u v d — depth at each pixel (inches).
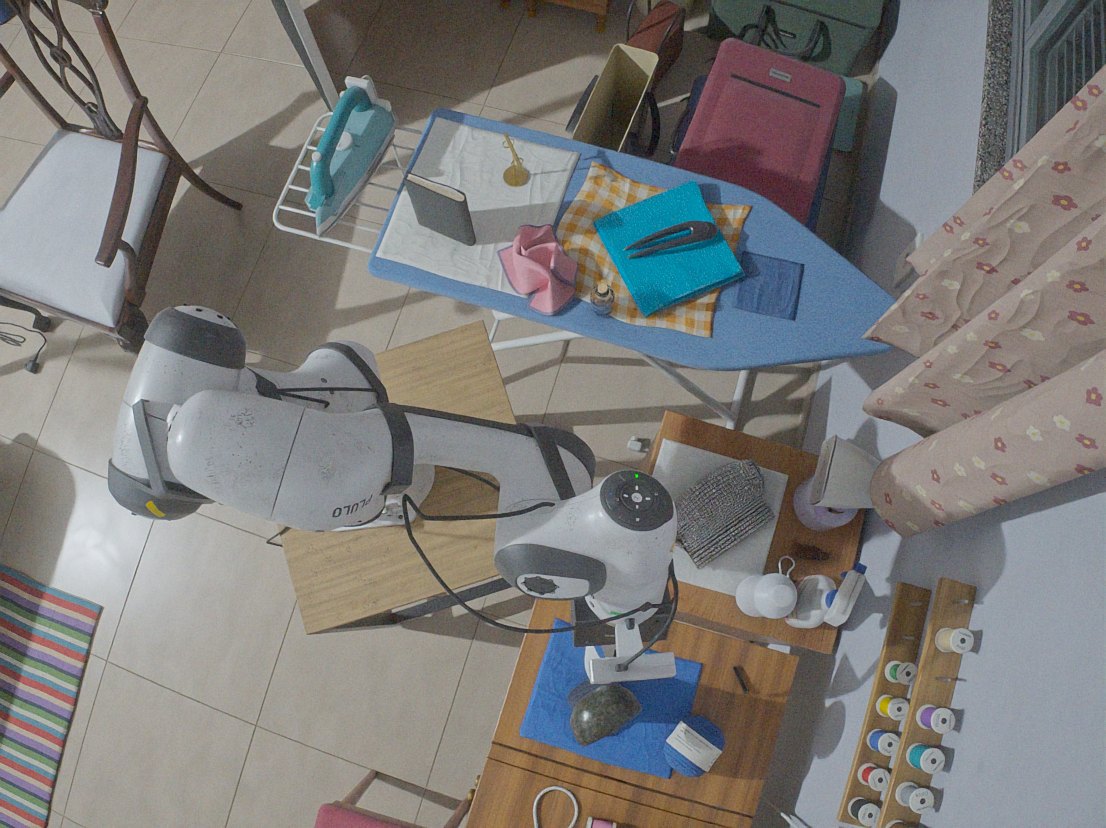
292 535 53.66
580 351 87.11
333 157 53.00
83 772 76.31
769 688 50.33
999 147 48.25
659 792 49.06
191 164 93.16
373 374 41.47
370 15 98.19
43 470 84.16
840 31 87.44
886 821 33.48
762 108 73.30
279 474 25.83
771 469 55.29
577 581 29.19
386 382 56.16
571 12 97.98
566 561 28.82
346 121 51.32
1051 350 28.86
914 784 33.69
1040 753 26.39
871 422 60.73
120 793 75.89
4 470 84.15
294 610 80.71
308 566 53.17
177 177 75.86
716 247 52.45
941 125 61.32
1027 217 28.91
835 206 91.28
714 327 51.92
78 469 84.19
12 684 78.16
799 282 52.61
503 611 80.73
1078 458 24.42
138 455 27.47
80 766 76.45
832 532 54.24
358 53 96.70
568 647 50.93
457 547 53.47
